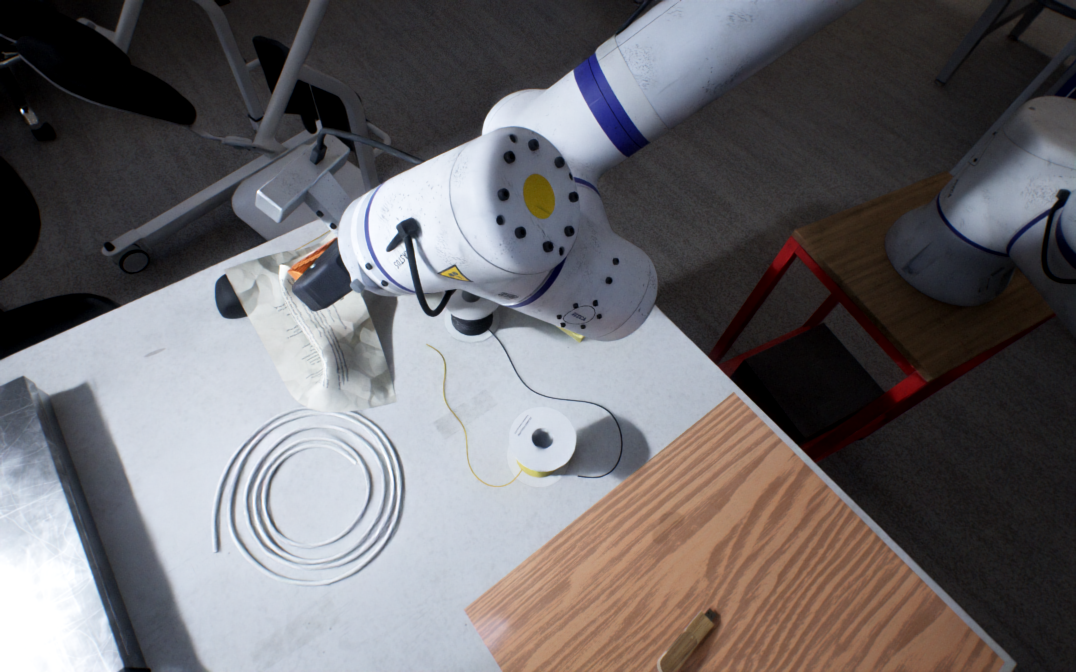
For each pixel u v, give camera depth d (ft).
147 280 5.540
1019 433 5.325
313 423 2.088
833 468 5.003
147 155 6.440
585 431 2.149
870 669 1.785
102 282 5.491
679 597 1.858
